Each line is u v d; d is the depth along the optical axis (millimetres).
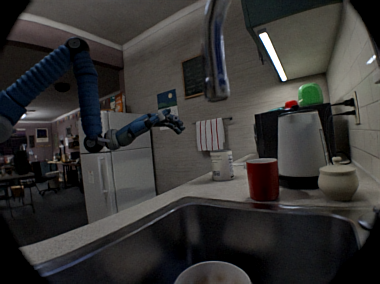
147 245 351
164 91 1999
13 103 569
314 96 855
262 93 1421
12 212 2844
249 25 602
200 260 446
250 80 1471
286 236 344
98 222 389
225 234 419
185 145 1856
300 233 329
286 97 1323
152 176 2035
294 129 497
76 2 1456
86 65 695
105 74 3238
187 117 1833
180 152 1894
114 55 2290
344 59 626
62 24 1700
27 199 3836
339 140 989
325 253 298
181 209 455
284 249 343
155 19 1902
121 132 691
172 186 1967
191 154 1817
